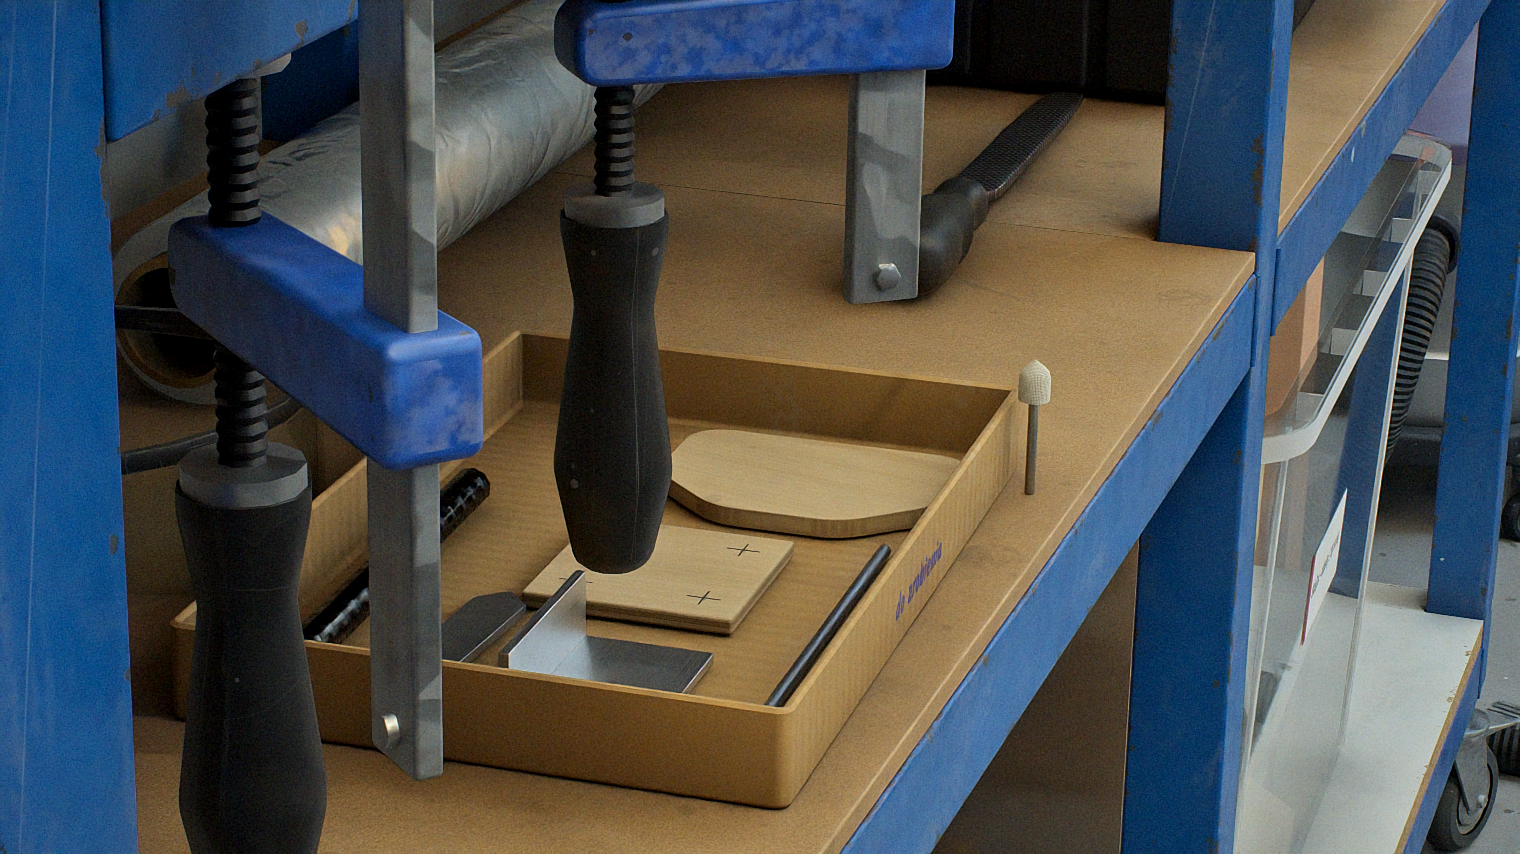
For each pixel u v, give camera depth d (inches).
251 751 22.92
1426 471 125.47
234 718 22.88
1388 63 64.27
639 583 39.63
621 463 28.89
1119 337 49.24
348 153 48.64
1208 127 52.83
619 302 28.55
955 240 50.67
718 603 39.14
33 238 18.19
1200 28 52.38
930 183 56.32
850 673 36.90
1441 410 117.43
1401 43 65.73
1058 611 42.95
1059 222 54.42
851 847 35.21
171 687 37.61
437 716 20.82
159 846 34.14
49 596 18.84
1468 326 91.25
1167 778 56.47
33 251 18.21
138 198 58.55
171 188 59.62
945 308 50.31
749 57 28.29
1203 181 53.12
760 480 42.63
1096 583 44.90
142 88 19.10
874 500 42.08
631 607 39.04
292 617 22.95
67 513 18.91
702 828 34.72
